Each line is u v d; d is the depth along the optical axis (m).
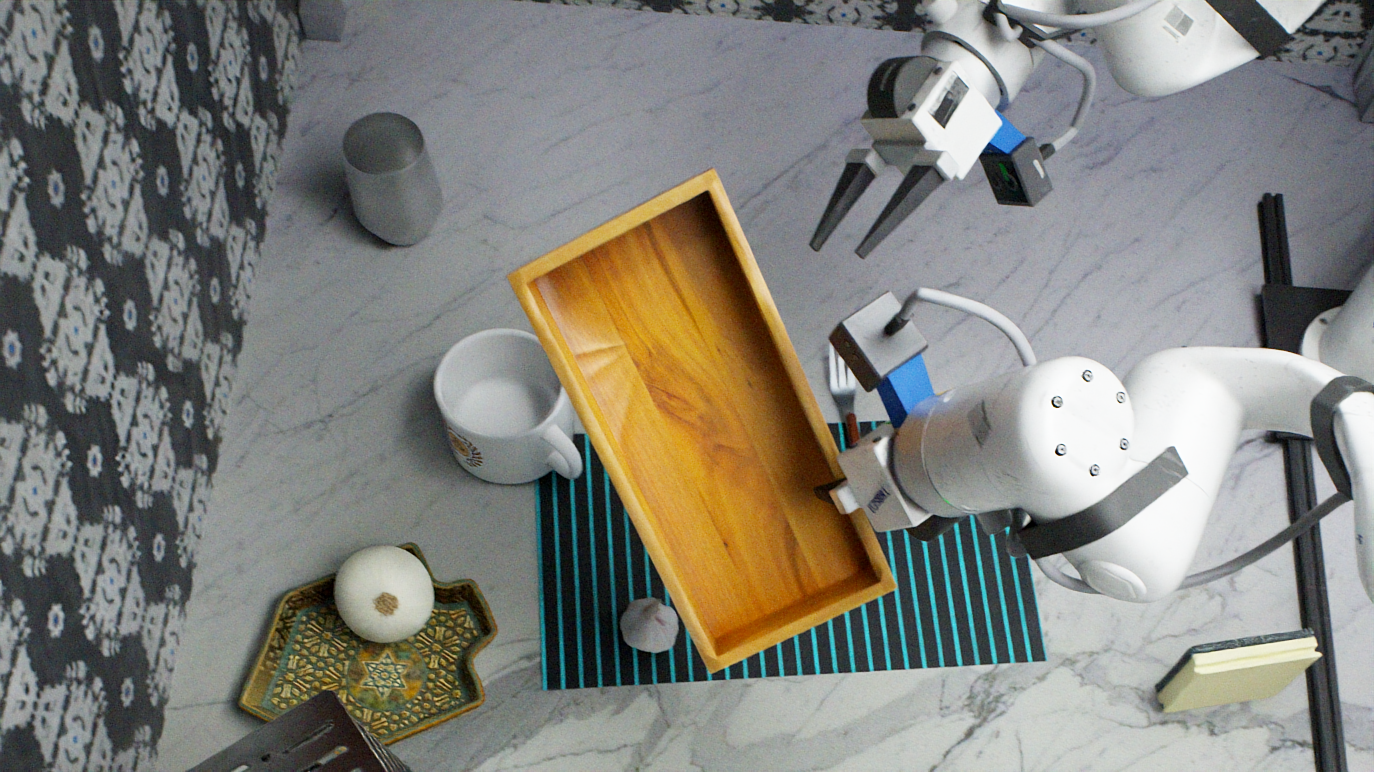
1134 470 0.722
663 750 1.164
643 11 1.448
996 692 1.199
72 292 0.942
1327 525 1.275
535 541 1.226
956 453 0.745
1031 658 1.210
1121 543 0.722
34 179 0.881
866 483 0.842
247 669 1.169
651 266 0.894
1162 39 0.869
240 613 1.187
